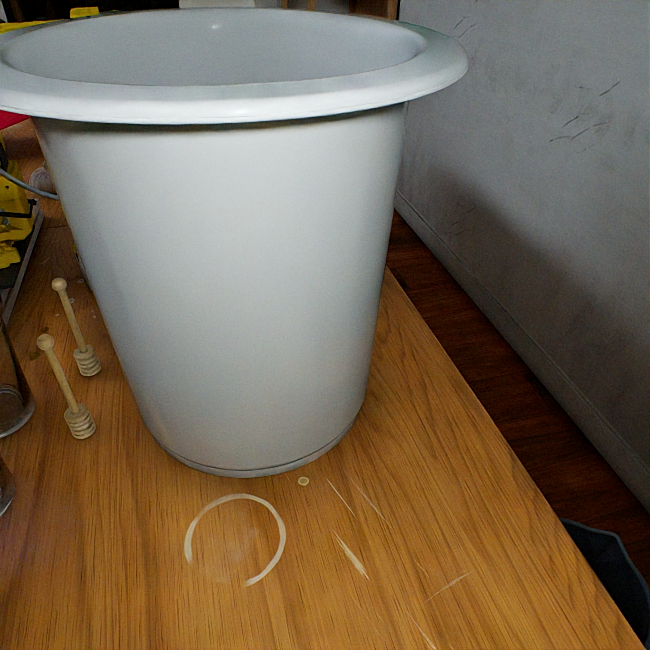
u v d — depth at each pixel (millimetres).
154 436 413
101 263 291
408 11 2281
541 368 1745
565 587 343
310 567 352
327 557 358
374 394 484
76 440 433
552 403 1685
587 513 1366
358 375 398
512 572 352
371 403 475
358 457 427
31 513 378
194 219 249
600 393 1500
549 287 1655
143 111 185
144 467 413
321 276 295
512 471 418
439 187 2280
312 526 377
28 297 593
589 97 1356
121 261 278
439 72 235
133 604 329
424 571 352
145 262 272
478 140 1915
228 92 196
